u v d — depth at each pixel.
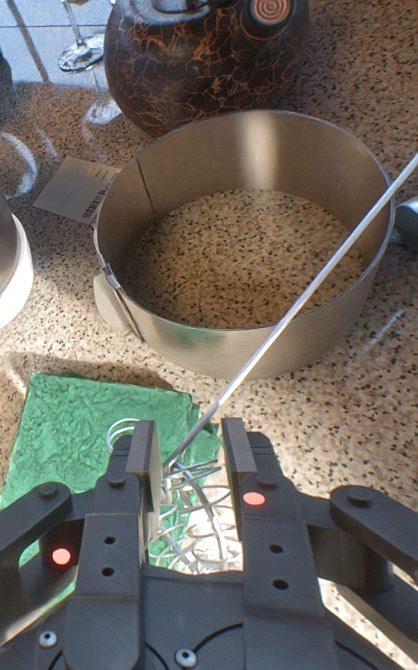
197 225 0.396
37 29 0.665
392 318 0.299
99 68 0.558
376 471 0.265
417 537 0.087
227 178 0.386
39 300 0.432
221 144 0.355
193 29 0.338
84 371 0.378
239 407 0.314
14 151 0.552
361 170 0.287
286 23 0.287
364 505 0.098
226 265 0.367
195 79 0.353
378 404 0.280
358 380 0.291
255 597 0.075
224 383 0.326
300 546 0.084
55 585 0.119
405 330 0.292
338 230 0.341
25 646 0.081
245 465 0.123
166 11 0.366
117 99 0.422
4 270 0.381
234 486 0.122
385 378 0.285
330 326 0.268
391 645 0.229
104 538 0.097
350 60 0.407
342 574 0.100
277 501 0.105
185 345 0.296
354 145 0.282
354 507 0.098
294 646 0.063
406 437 0.266
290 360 0.293
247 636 0.066
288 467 0.286
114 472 0.130
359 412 0.283
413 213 0.290
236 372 0.310
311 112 0.399
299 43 0.352
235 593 0.084
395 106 0.367
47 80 0.593
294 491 0.107
